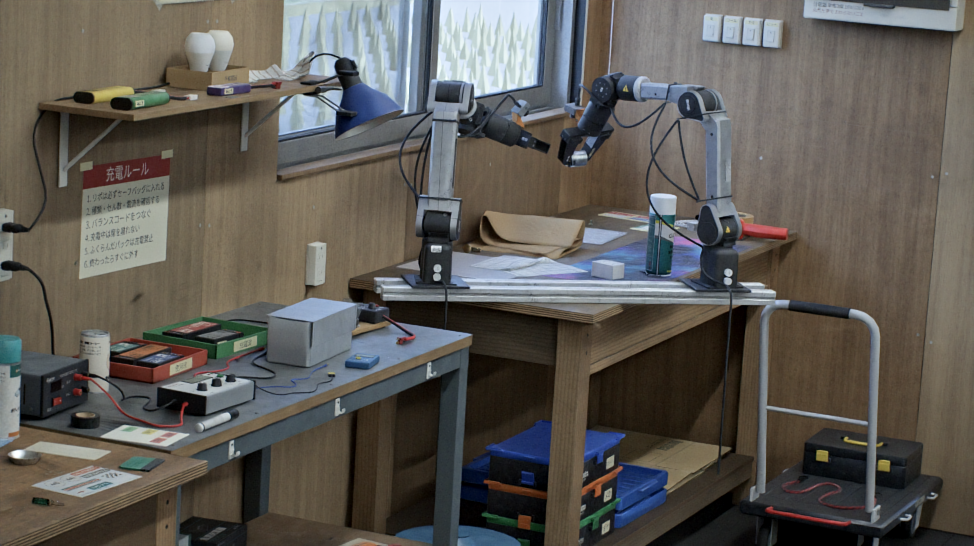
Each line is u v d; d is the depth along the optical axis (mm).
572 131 5944
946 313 6651
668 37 6870
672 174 6920
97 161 4793
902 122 6630
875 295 6725
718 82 6828
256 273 5396
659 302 5695
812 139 6739
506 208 6531
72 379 4407
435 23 6123
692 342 6963
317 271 5592
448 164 5569
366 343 5075
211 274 5227
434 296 5575
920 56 6586
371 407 5839
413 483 6237
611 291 5665
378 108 5086
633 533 6058
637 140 6949
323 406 4670
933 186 6619
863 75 6656
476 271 5940
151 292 5026
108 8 4761
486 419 6588
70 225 4738
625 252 6314
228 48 4998
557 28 6855
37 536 3687
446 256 5564
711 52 6824
